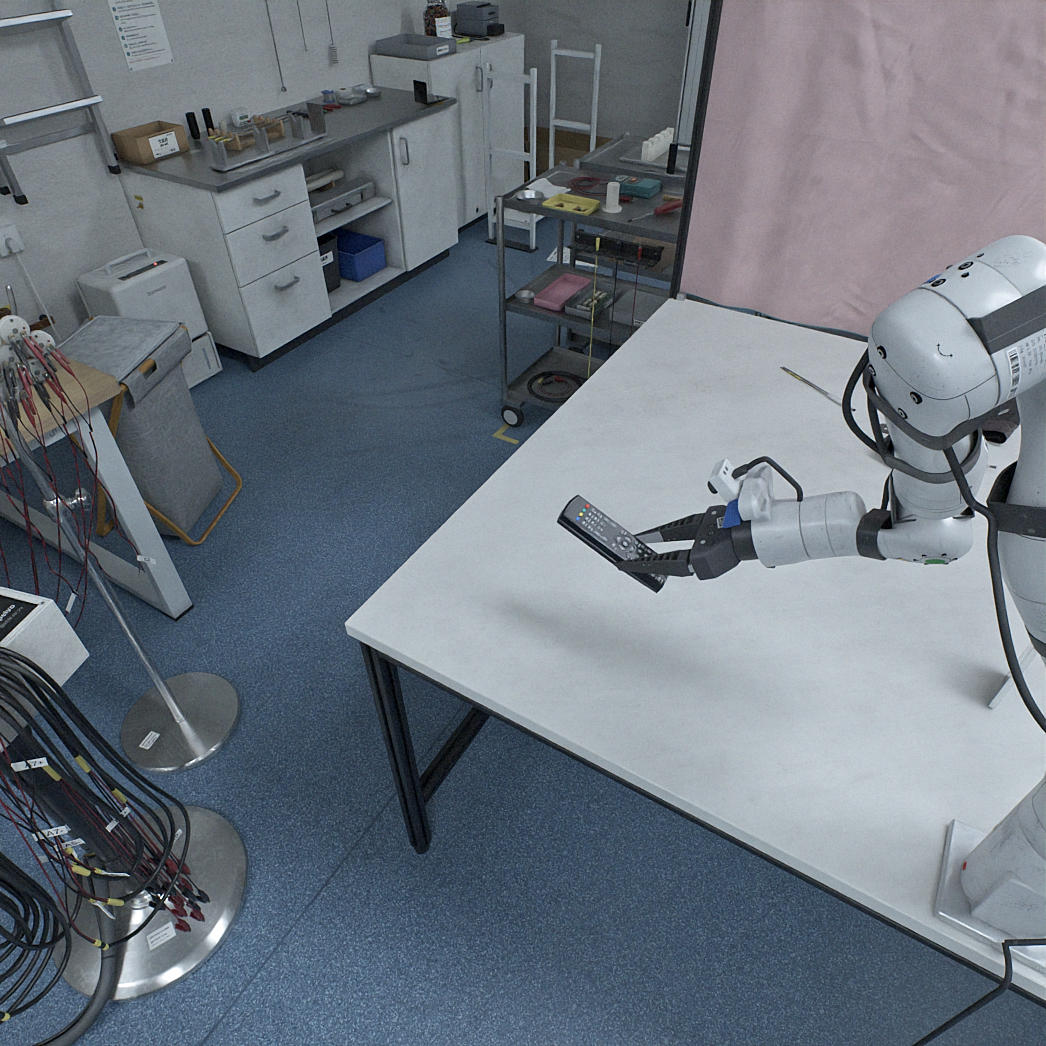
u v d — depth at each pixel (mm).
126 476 1829
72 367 1708
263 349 3089
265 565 2315
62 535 2352
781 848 848
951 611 1113
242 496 2566
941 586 1151
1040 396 476
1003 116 1365
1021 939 742
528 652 1059
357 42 3645
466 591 1147
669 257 2870
